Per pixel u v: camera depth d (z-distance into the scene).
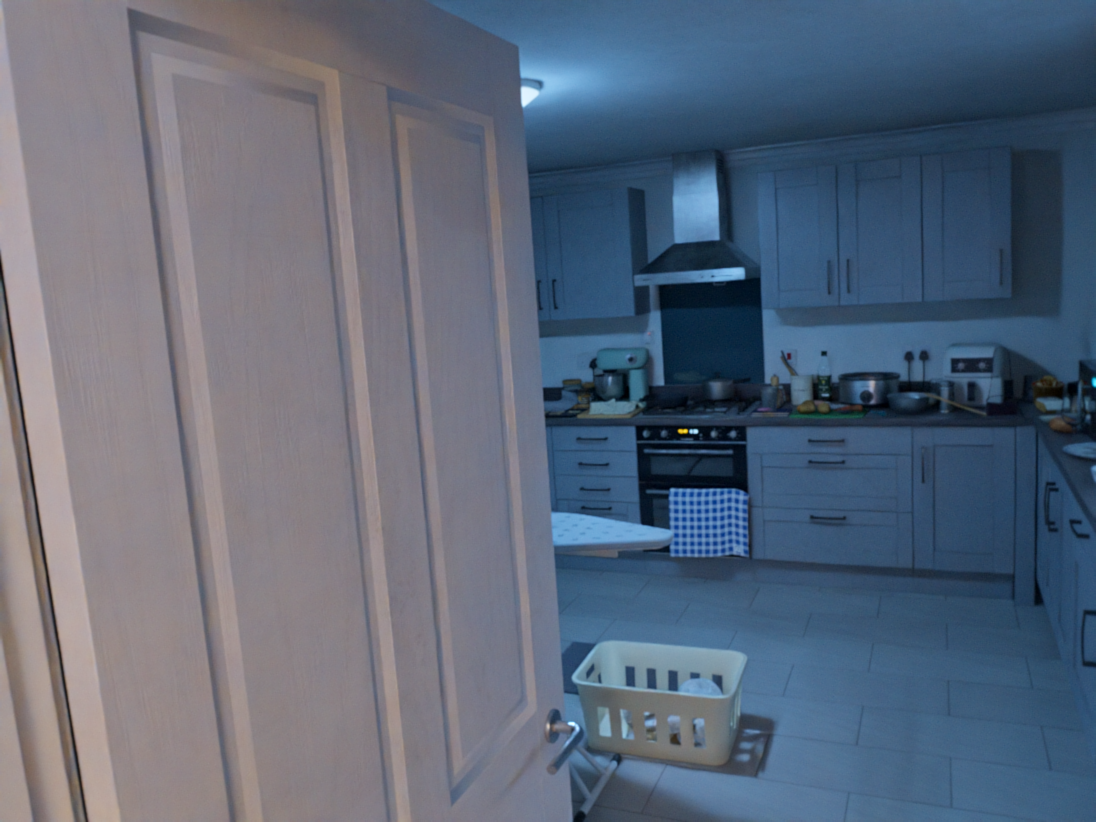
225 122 0.762
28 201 0.591
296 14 0.843
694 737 3.144
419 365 1.055
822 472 4.517
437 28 1.084
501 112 1.244
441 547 1.093
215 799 0.742
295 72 0.853
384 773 0.981
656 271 4.830
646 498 4.908
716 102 3.493
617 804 2.871
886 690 3.497
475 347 1.176
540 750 1.351
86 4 0.632
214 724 0.742
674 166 4.921
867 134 4.644
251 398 0.790
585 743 3.265
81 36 0.628
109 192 0.650
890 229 4.468
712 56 2.727
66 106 0.617
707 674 3.363
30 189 0.592
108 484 0.648
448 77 1.109
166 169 0.709
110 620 0.649
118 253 0.657
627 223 4.997
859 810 2.745
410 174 1.032
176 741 0.704
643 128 4.005
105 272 0.647
